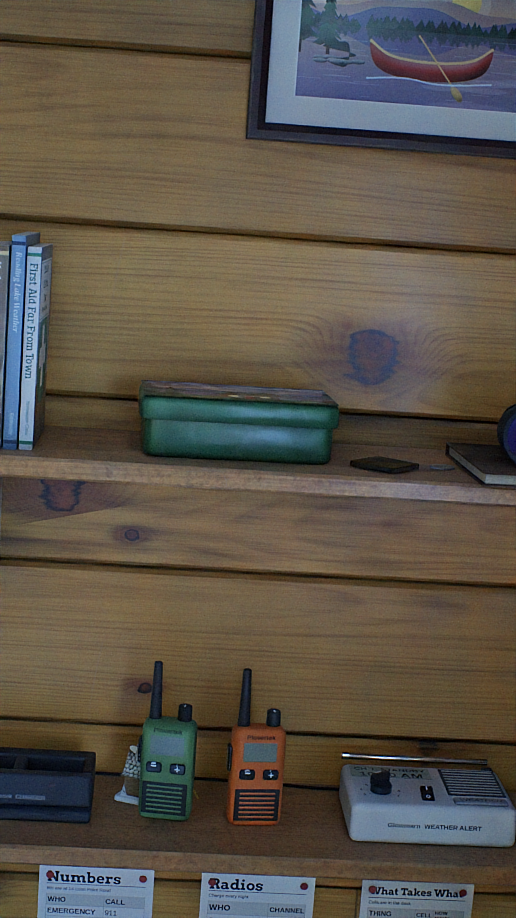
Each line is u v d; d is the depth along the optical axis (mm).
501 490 1406
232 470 1393
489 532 1619
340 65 1522
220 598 1617
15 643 1615
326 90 1526
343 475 1402
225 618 1621
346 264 1564
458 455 1516
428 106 1533
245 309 1567
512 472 1400
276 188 1547
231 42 1520
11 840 1453
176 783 1517
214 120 1532
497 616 1635
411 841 1507
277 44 1516
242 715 1515
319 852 1477
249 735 1506
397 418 1599
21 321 1392
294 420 1429
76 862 1448
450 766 1662
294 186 1547
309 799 1609
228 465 1411
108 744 1639
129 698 1631
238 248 1556
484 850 1508
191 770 1517
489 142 1535
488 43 1525
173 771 1511
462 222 1562
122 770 1645
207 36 1518
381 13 1515
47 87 1519
